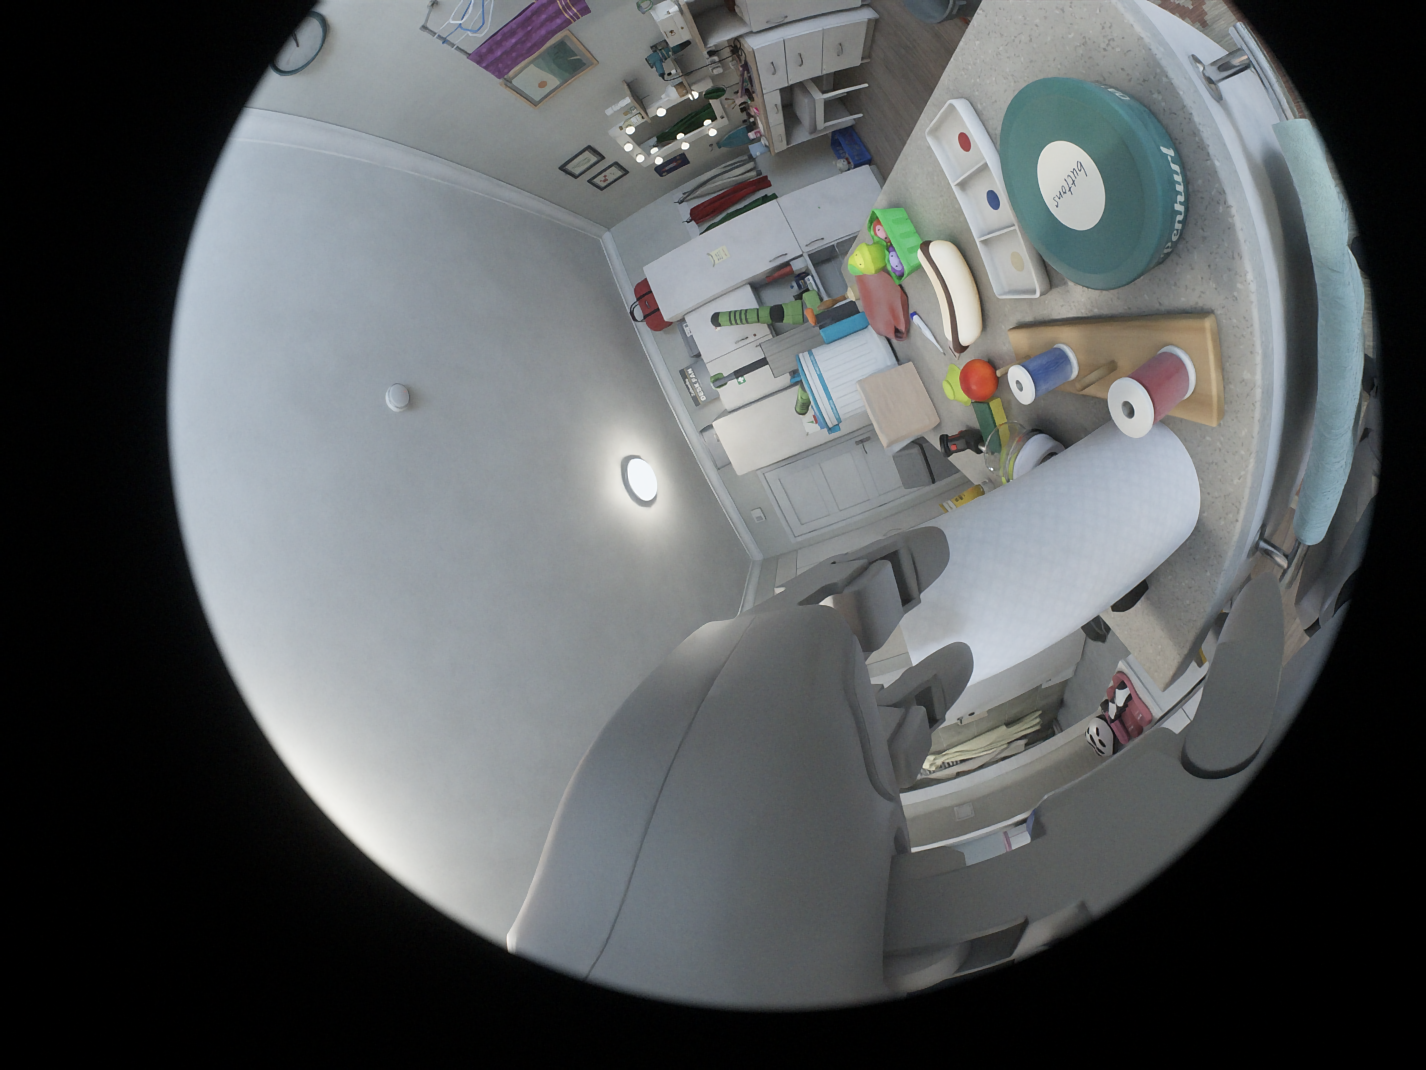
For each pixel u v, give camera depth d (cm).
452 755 34.4
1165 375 10.0
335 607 28.5
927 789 79.7
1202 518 9.9
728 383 284.9
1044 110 10.1
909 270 44.6
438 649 57.5
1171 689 30.3
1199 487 10.4
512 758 52.9
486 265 144.2
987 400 43.3
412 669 43.7
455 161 108.7
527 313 172.9
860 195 231.7
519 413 146.3
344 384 55.3
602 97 136.1
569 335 209.9
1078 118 8.4
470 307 128.4
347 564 39.7
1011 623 13.2
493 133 111.4
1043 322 25.7
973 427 55.6
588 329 235.2
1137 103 5.6
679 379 327.9
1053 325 22.8
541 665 93.5
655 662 154.7
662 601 190.6
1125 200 8.7
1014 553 14.9
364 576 44.2
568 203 223.8
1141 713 33.9
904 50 105.2
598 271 277.0
